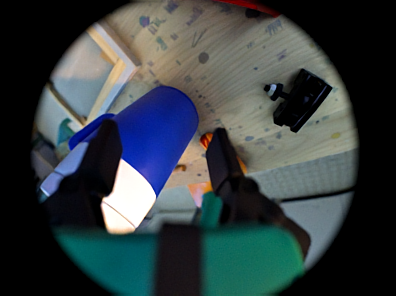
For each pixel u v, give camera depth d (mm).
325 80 187
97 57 288
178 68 258
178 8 189
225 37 200
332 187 1206
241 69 225
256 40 189
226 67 230
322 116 224
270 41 184
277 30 170
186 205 2566
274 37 178
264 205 76
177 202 2612
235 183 82
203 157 400
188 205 2536
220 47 212
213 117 304
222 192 89
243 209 67
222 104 278
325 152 264
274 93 211
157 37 230
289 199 1518
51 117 2192
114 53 253
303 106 210
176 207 2800
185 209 2608
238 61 218
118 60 262
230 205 87
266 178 1434
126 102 358
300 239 69
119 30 237
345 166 1016
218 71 239
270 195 1593
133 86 317
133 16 213
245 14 170
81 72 332
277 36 176
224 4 169
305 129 251
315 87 186
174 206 2799
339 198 1100
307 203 1288
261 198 79
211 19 189
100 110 382
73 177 61
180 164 461
